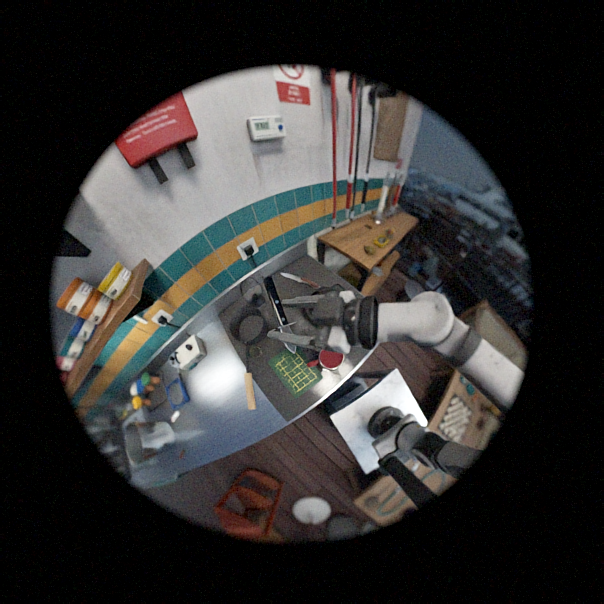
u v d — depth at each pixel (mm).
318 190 500
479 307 651
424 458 107
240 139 197
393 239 674
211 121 120
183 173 189
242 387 467
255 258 593
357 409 434
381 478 358
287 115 179
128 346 334
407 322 107
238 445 334
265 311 613
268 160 295
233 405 429
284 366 482
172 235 291
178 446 304
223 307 638
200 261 424
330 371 453
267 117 156
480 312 636
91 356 113
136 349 375
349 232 733
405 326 109
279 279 694
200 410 414
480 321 628
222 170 249
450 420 409
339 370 449
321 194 528
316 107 172
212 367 519
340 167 444
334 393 942
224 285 576
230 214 377
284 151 289
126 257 210
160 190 179
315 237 740
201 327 612
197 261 413
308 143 292
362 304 146
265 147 251
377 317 135
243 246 508
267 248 595
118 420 309
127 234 180
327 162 396
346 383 977
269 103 132
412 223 784
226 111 114
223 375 498
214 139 163
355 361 454
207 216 333
